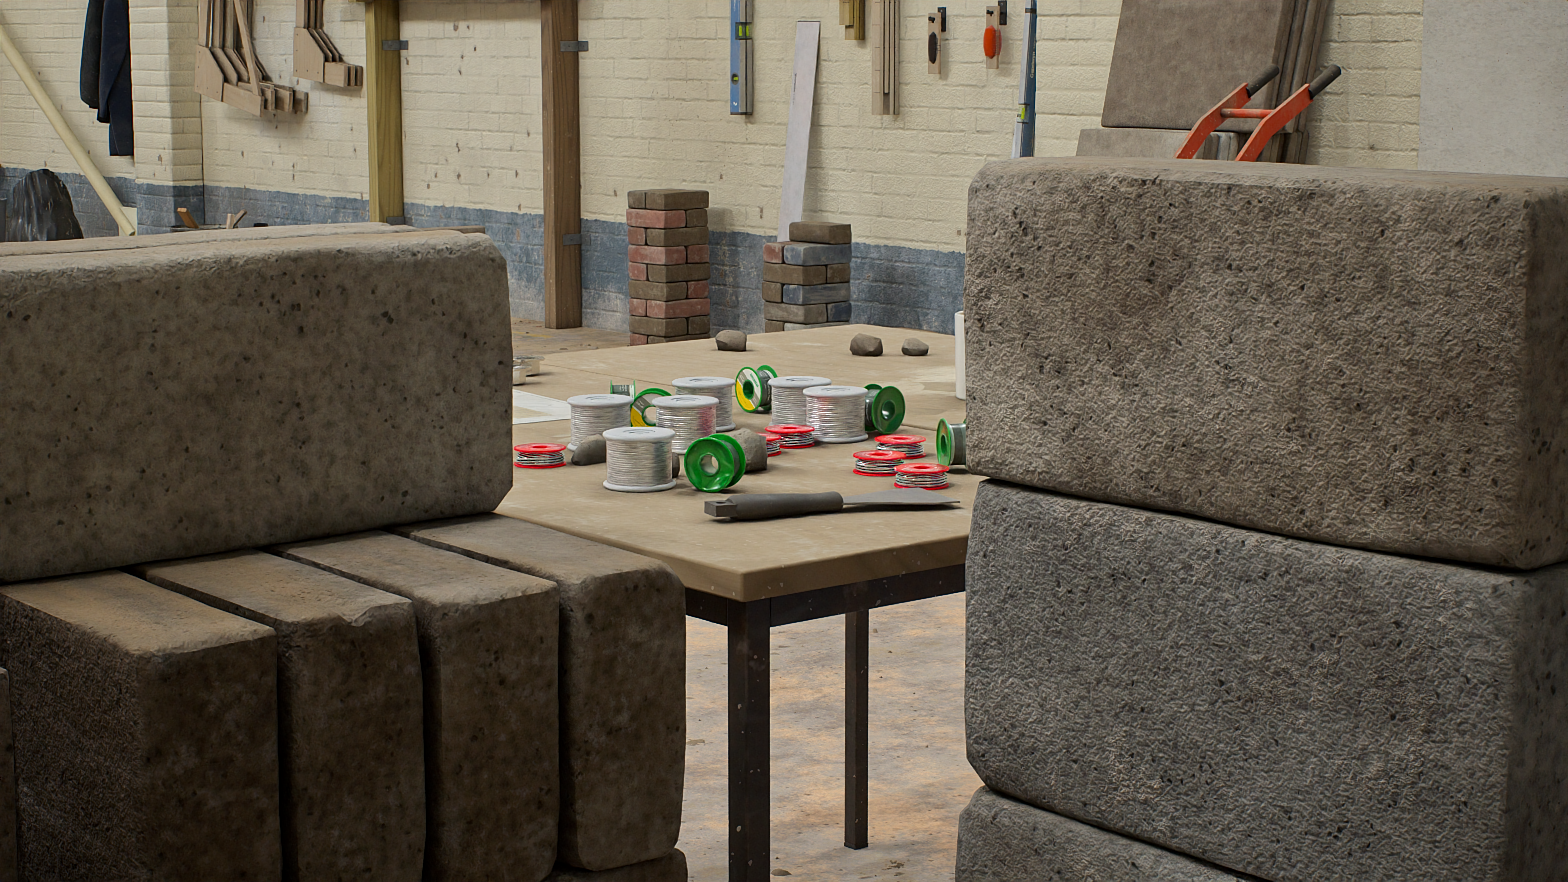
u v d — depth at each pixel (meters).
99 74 13.057
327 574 1.803
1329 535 1.538
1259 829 1.600
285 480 1.900
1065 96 8.043
